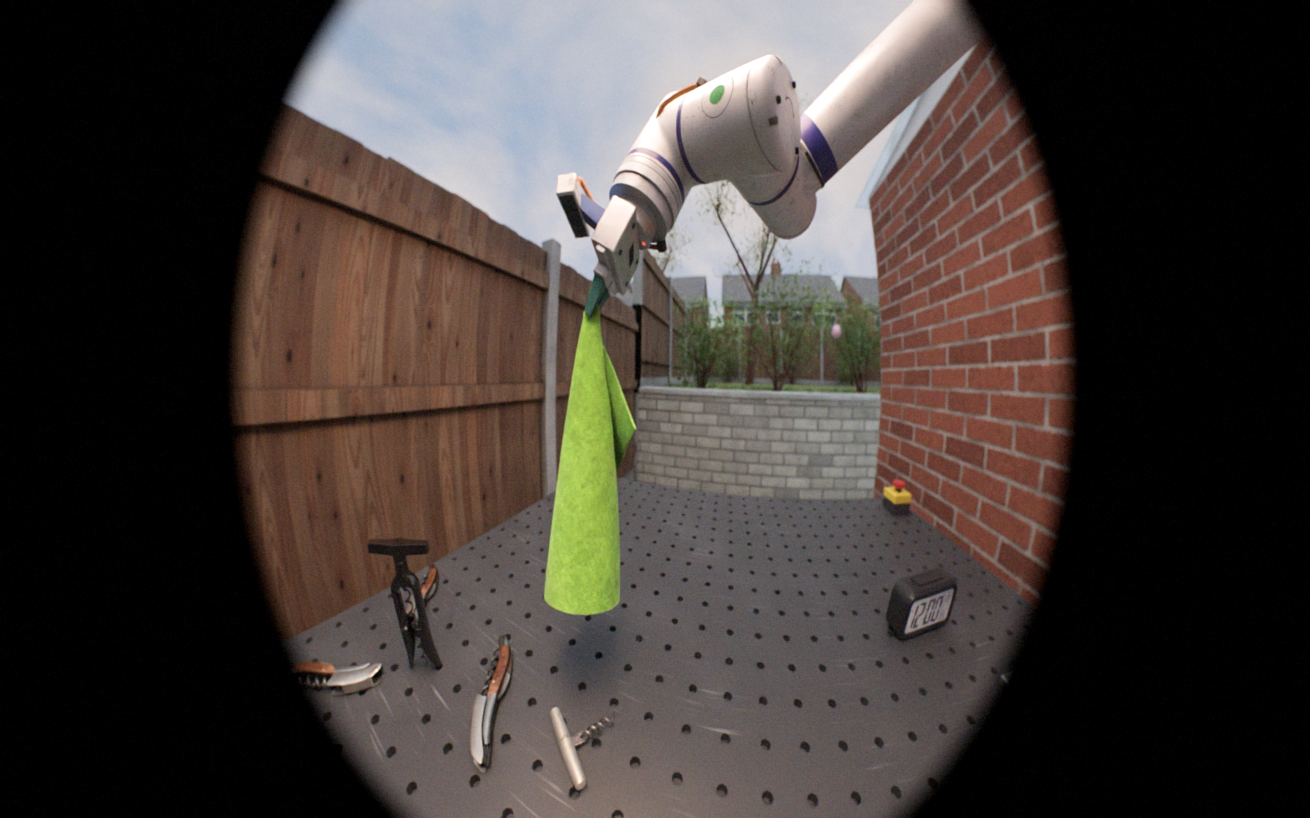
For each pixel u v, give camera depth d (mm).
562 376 1801
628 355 3011
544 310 1570
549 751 169
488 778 125
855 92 195
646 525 667
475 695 189
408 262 724
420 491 783
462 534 965
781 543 554
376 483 606
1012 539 294
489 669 228
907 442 917
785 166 213
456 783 108
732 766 162
